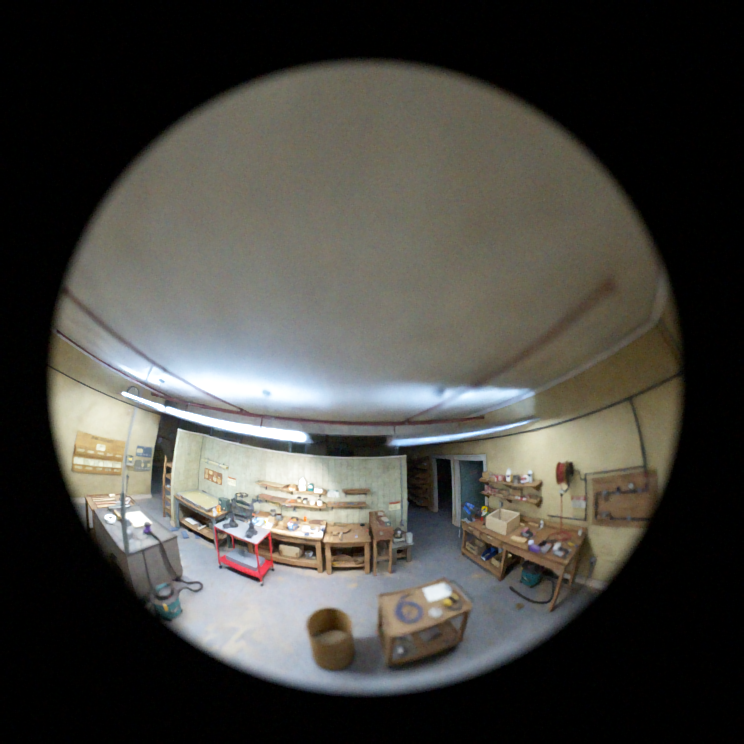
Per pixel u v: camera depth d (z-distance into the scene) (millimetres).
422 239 316
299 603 621
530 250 238
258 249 308
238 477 2373
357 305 559
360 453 8289
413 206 234
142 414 1397
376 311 588
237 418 2906
